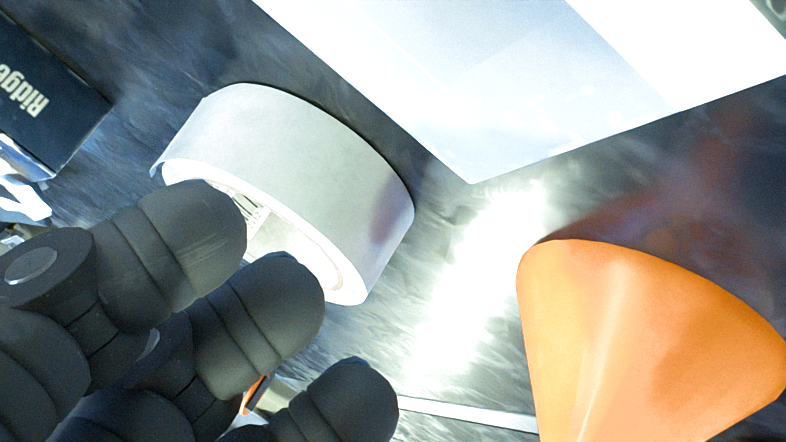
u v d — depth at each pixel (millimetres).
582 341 301
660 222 270
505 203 315
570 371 303
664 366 288
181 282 127
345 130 328
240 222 135
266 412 9431
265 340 147
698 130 222
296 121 324
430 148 202
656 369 289
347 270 338
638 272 290
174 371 140
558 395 307
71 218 826
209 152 323
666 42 131
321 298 155
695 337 286
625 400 292
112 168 578
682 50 131
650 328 288
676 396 290
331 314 601
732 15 120
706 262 275
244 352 147
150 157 508
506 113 172
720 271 276
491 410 594
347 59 188
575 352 303
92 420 134
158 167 517
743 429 379
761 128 209
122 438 133
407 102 190
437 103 183
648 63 137
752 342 286
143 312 126
